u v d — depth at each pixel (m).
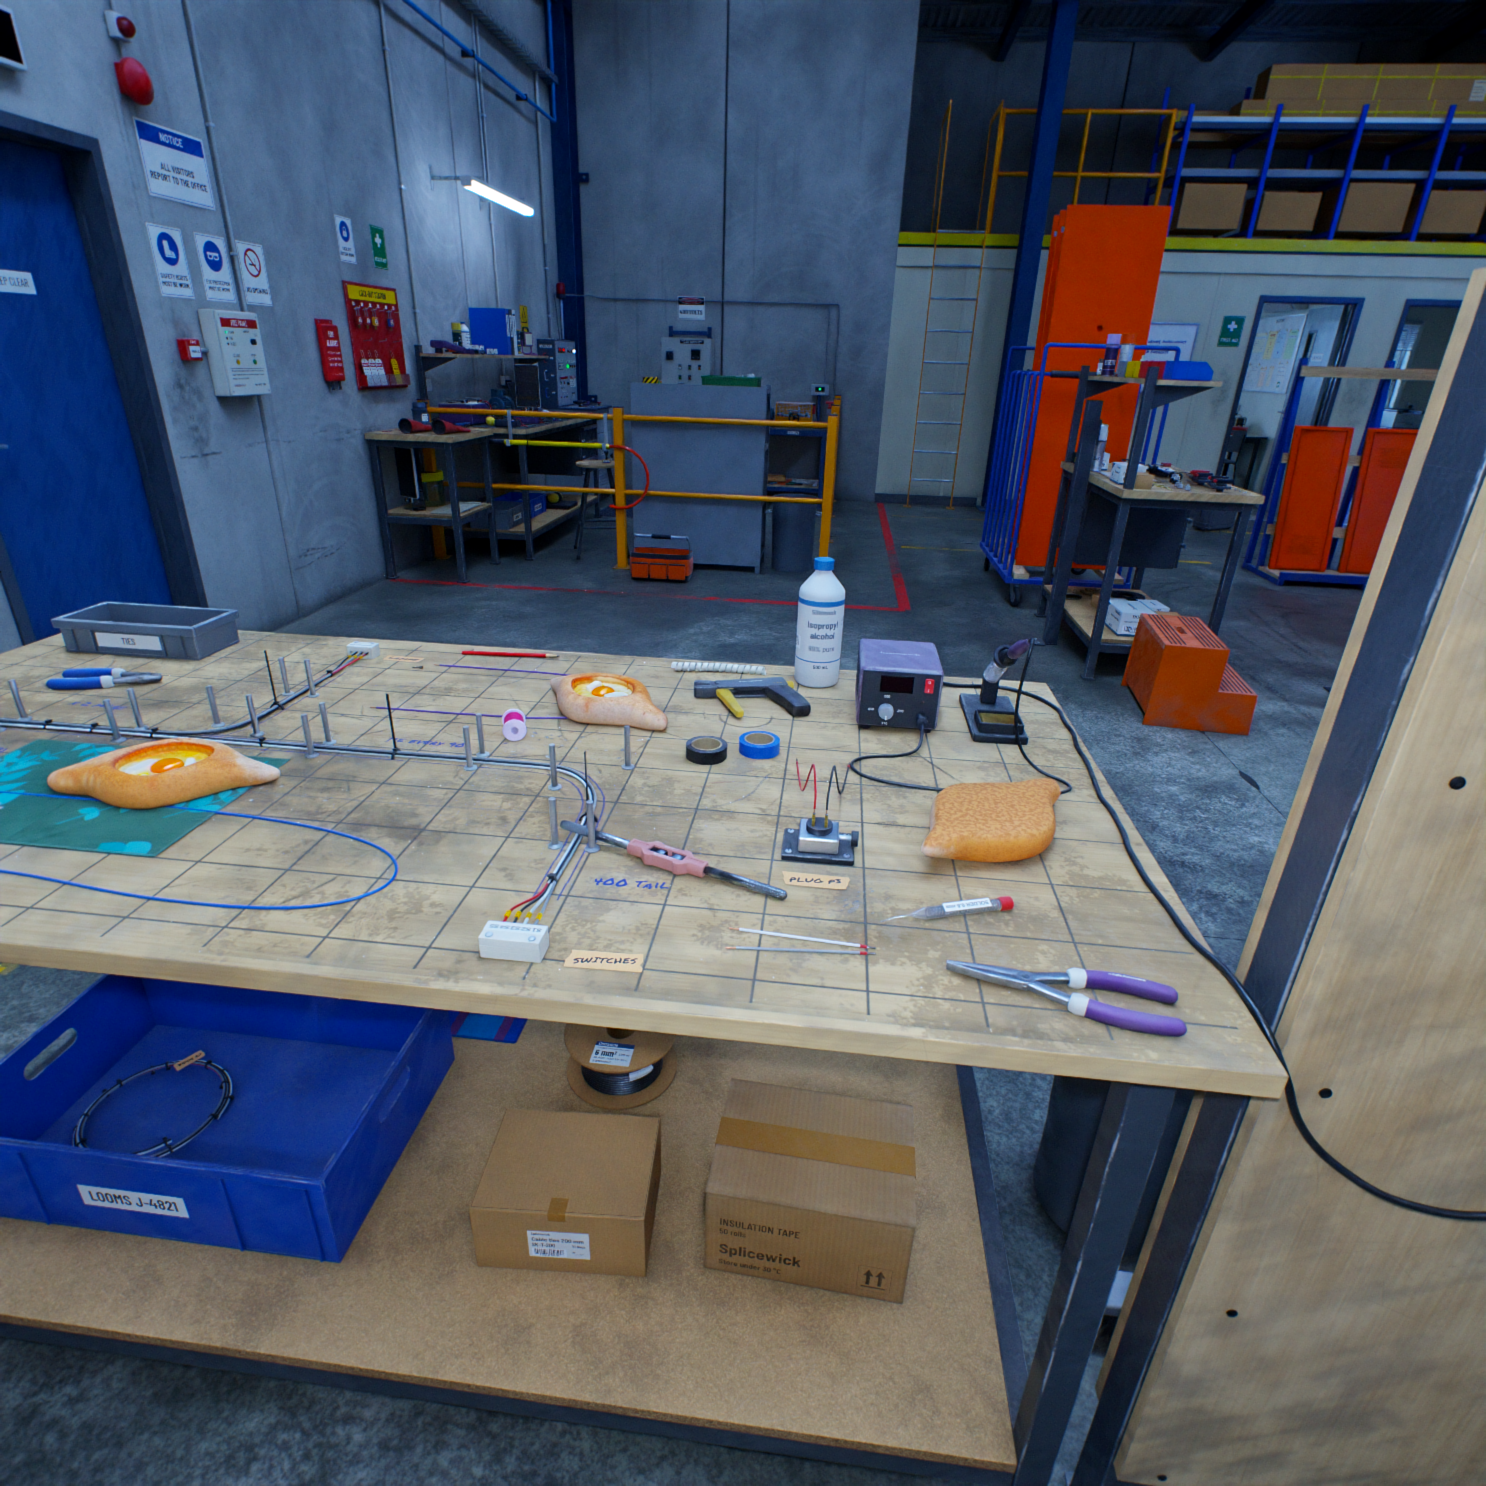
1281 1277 0.825
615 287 8.616
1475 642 0.566
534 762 1.119
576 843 0.942
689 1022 0.713
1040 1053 0.685
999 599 5.514
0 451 3.051
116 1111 1.417
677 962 0.769
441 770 1.105
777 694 1.344
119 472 3.562
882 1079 1.536
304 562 4.675
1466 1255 0.787
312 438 4.665
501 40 6.656
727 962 0.771
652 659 1.533
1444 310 11.129
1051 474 5.262
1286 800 3.025
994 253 8.110
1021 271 7.902
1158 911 0.864
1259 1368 0.882
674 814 1.017
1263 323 10.084
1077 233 4.833
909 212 11.362
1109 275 4.883
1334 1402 0.891
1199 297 8.079
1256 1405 0.907
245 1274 1.181
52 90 3.028
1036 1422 0.962
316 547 4.774
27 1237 1.220
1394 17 9.851
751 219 8.237
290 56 4.260
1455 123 7.461
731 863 0.923
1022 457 5.144
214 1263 1.193
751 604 5.223
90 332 3.377
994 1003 0.732
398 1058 1.325
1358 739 0.644
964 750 1.211
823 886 0.885
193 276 3.738
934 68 10.705
